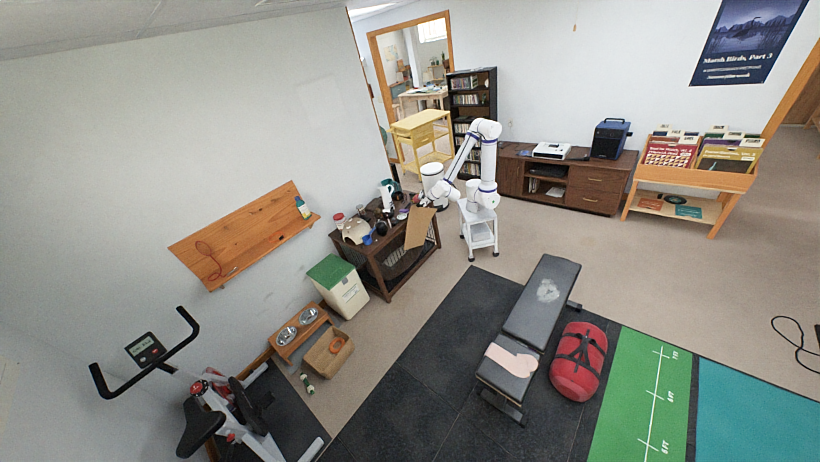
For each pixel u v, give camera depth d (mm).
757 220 2475
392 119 4760
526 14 2663
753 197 2704
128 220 1484
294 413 1967
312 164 2219
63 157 1261
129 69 1340
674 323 1923
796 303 1863
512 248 2832
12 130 1142
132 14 929
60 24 843
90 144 1311
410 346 2193
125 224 1479
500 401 1661
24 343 1264
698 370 1674
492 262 2735
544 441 1559
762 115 2099
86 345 1492
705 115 2293
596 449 1484
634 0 2170
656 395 1616
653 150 2366
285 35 1817
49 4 677
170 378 1853
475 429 1670
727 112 2205
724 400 1535
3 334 1208
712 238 2404
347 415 1888
